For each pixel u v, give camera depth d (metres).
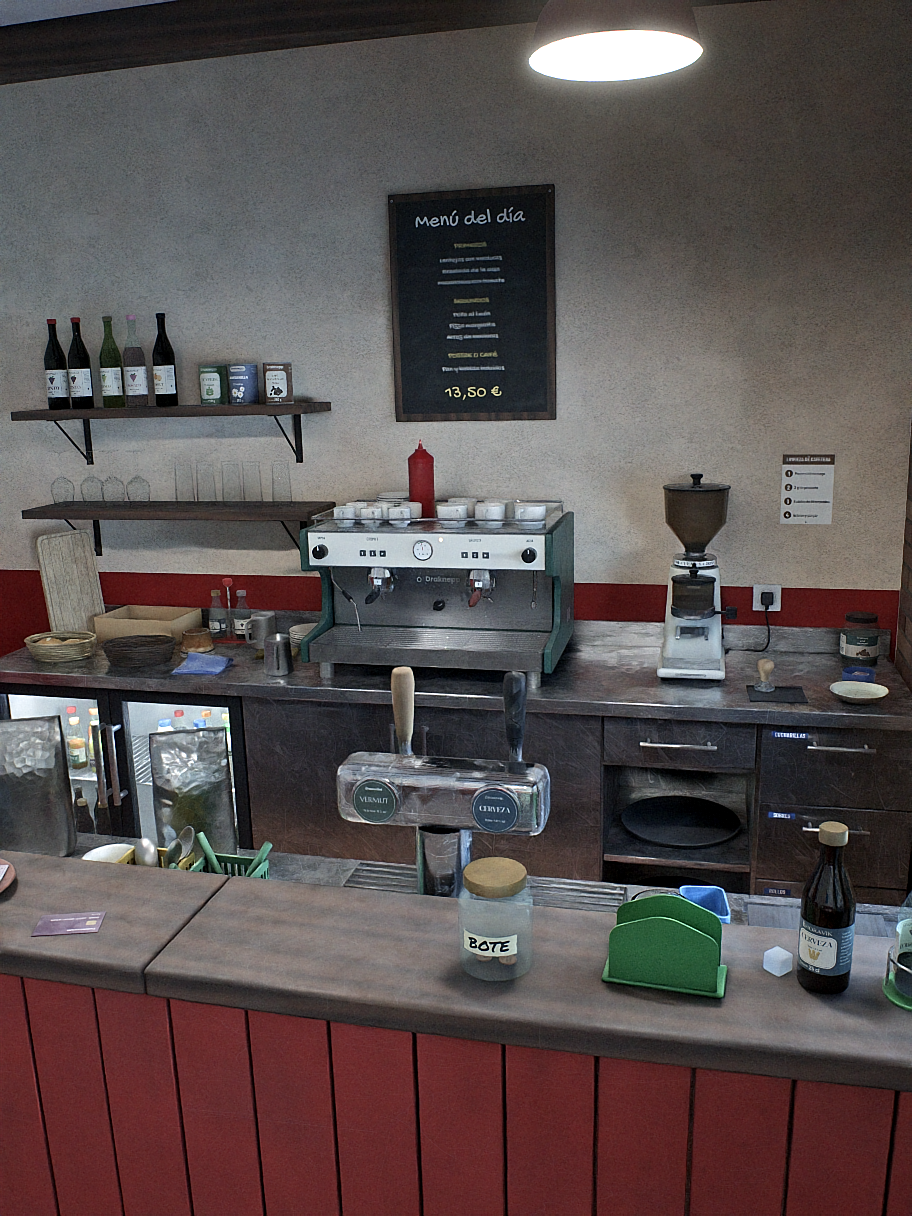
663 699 2.790
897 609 3.125
